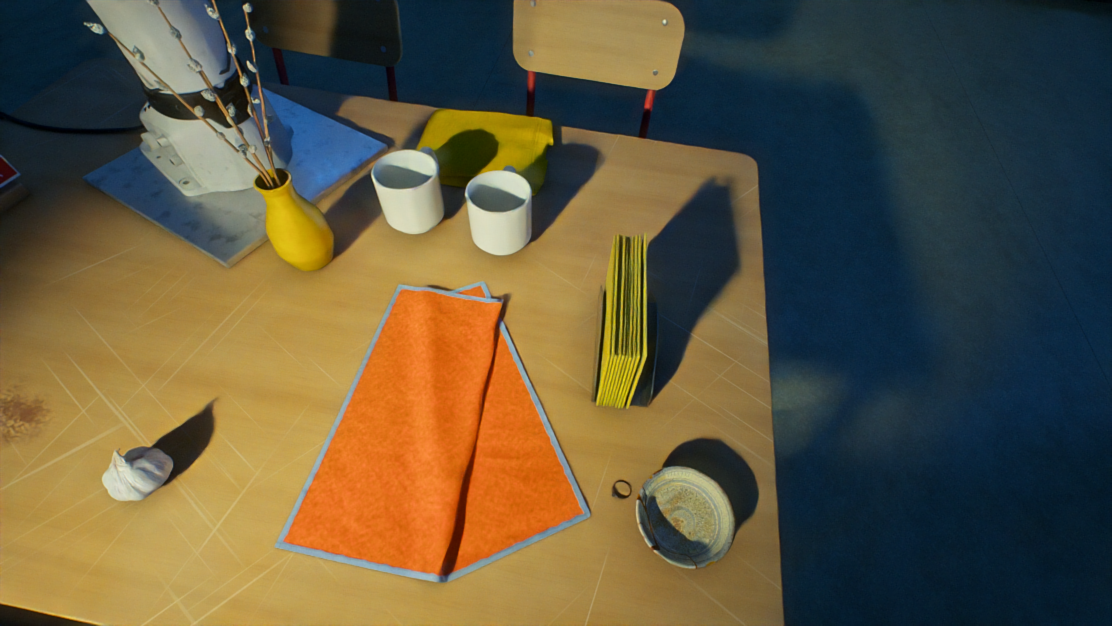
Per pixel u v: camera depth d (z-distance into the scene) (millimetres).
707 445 557
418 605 457
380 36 1024
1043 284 1590
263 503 501
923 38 2489
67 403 550
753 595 475
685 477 514
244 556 473
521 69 2157
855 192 1801
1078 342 1467
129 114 839
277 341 606
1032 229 1734
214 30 617
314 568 470
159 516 489
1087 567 1114
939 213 1758
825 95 2153
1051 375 1397
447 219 736
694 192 795
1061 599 1075
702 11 2542
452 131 819
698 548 485
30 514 485
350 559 475
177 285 646
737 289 686
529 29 1028
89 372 572
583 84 2114
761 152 1907
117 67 914
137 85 886
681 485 518
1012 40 2522
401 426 551
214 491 505
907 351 1420
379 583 466
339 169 769
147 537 478
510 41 2285
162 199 716
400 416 558
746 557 493
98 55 2066
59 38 2125
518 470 530
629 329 507
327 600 456
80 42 2115
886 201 1781
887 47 2420
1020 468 1238
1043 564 1113
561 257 704
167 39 577
